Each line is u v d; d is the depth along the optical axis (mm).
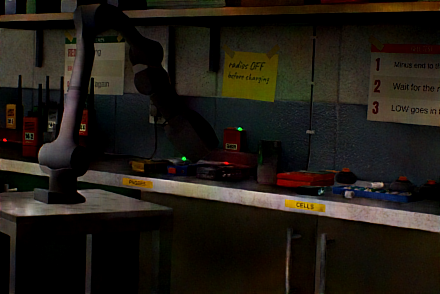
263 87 2730
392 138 2464
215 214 2302
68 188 2159
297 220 2143
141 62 2388
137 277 2496
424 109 2397
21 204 2105
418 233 1944
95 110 3039
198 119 2415
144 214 2090
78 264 2636
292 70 2666
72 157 2130
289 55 2671
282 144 2697
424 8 2096
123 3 2755
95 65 3193
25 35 3436
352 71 2537
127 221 2070
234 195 2225
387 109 2467
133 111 3085
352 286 2053
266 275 2206
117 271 2534
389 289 1993
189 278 2365
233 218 2266
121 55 3110
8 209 2019
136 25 3047
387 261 1994
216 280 2307
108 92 3152
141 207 2126
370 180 2512
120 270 2526
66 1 2886
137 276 2495
